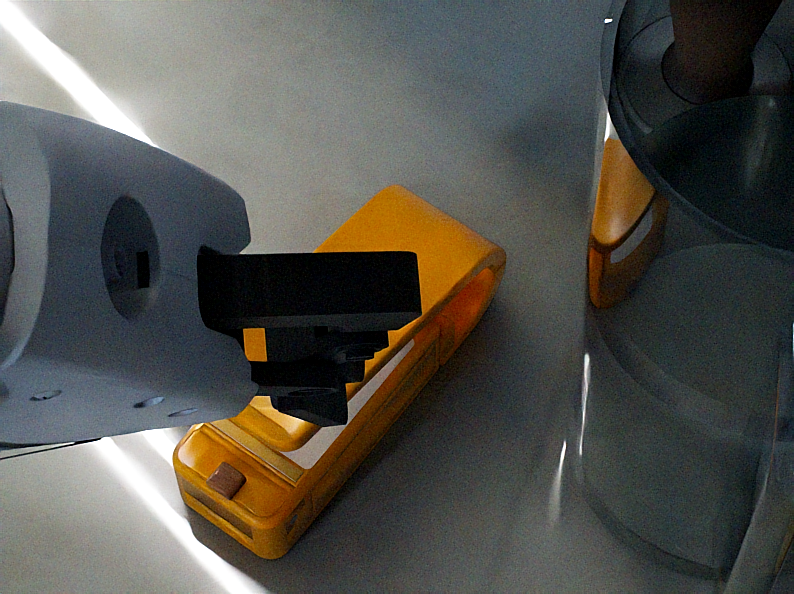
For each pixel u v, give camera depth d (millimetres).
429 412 604
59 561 582
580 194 642
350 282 367
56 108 662
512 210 639
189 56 671
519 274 628
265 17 679
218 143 654
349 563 581
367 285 368
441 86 664
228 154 652
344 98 662
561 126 655
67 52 673
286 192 644
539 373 610
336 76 666
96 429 363
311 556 582
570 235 634
